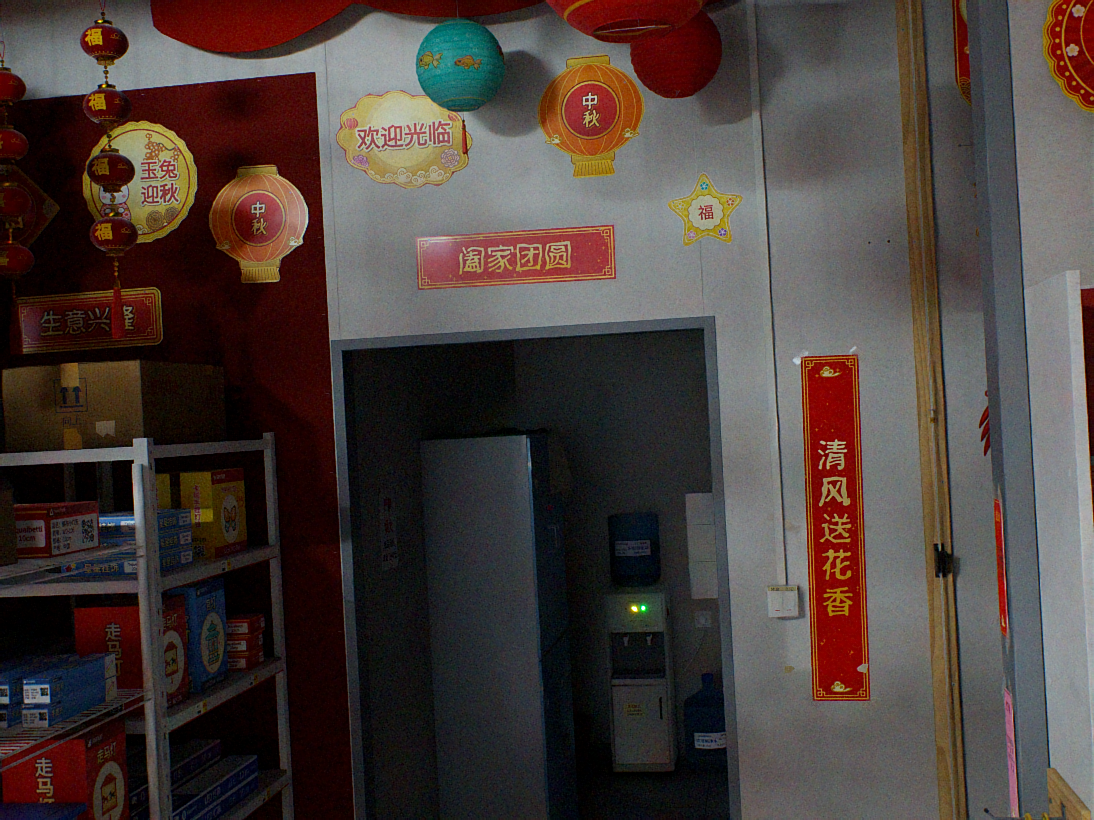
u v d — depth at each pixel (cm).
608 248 388.1
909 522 375.0
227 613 406.7
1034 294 180.8
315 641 402.3
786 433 380.3
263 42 396.6
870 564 376.7
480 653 509.9
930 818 374.2
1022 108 188.0
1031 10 187.8
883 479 376.1
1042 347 177.6
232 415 406.3
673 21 201.9
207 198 407.5
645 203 386.5
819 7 378.6
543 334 391.0
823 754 378.8
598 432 720.9
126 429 333.4
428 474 513.0
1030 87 187.8
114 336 348.8
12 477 417.9
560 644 555.1
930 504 372.1
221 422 383.3
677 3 198.1
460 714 511.2
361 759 400.0
